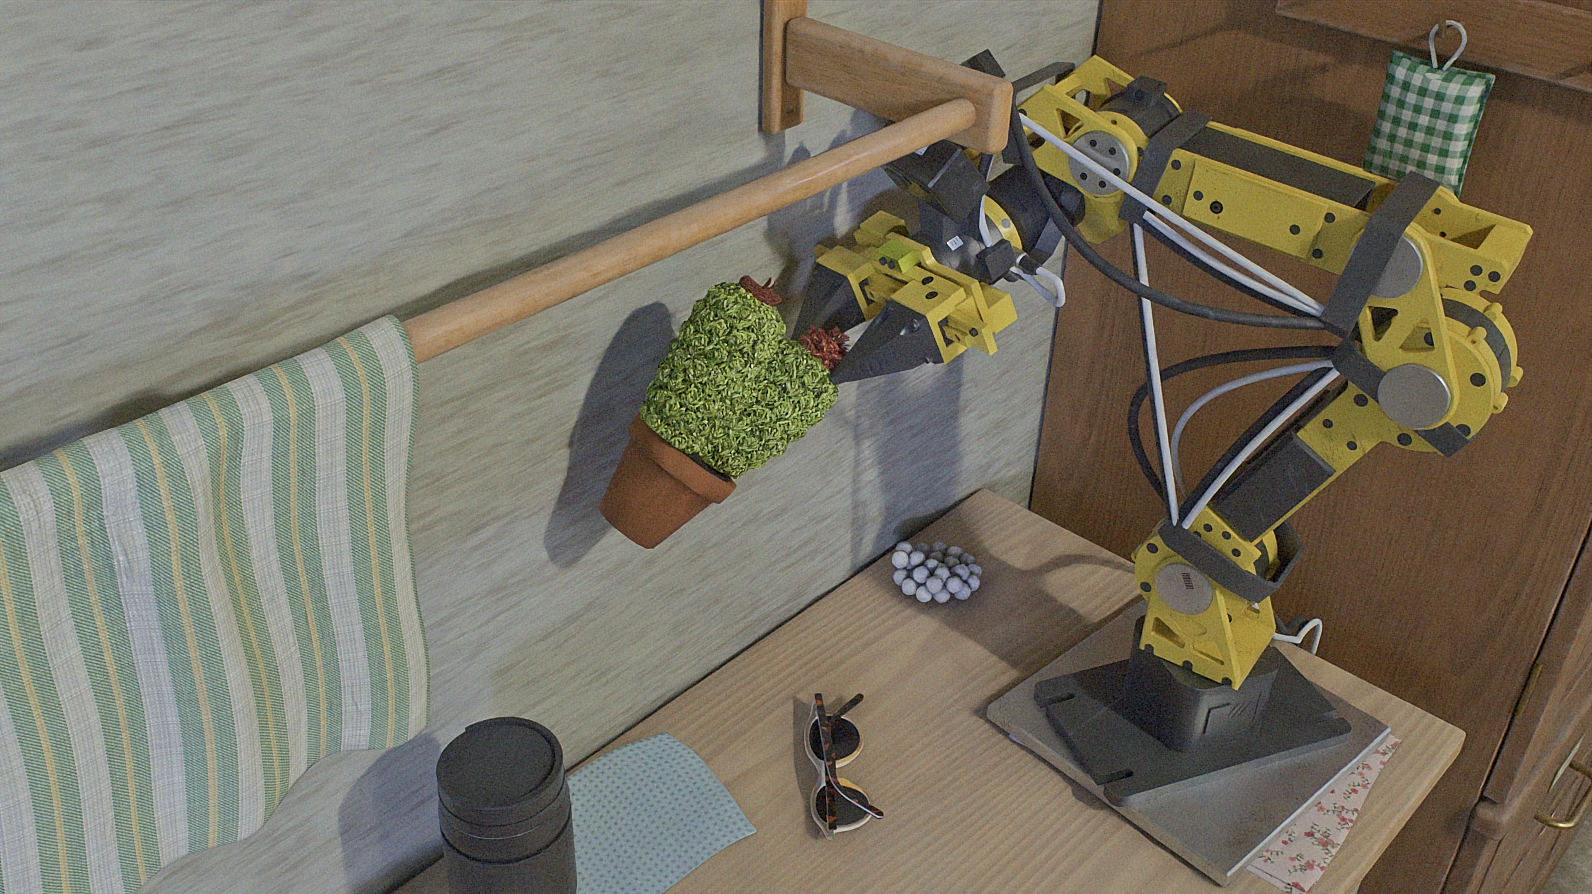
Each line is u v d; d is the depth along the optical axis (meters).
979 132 0.868
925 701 1.176
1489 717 1.255
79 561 0.545
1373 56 1.099
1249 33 1.159
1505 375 0.882
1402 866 1.382
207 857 0.880
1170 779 1.076
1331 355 0.902
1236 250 1.243
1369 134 1.125
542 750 0.901
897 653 1.222
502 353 0.895
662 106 0.911
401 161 0.785
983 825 1.070
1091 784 1.090
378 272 0.802
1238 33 1.165
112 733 0.585
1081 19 1.231
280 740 0.649
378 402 0.612
